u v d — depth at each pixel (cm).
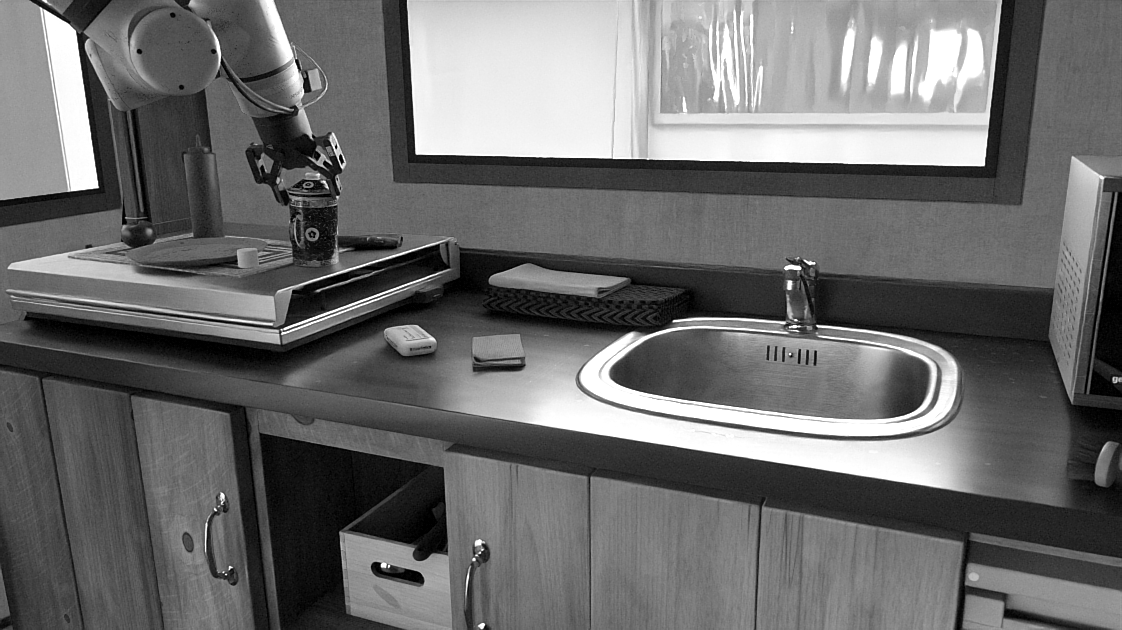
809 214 153.8
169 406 129.2
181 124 188.2
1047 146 136.4
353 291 152.7
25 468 147.6
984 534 85.6
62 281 145.0
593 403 110.7
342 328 142.2
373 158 188.7
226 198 208.5
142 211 180.6
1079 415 104.1
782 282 147.7
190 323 134.8
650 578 101.9
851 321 144.5
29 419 144.0
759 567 95.9
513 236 179.0
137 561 141.0
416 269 170.0
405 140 184.4
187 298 133.9
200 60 105.7
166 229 187.2
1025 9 133.4
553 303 149.7
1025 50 134.7
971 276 145.0
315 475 139.5
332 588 146.2
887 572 90.0
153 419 131.3
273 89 126.7
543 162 172.1
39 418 142.8
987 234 142.8
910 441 97.5
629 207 167.3
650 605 102.8
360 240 157.2
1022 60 135.1
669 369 142.1
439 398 113.3
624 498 100.8
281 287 129.1
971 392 112.3
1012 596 90.8
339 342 138.9
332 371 124.8
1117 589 84.3
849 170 149.0
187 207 191.7
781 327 142.5
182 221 190.8
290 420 124.1
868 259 151.4
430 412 110.1
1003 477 88.4
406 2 176.4
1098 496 84.1
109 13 101.4
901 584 89.7
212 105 203.5
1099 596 84.8
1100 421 102.2
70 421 139.6
